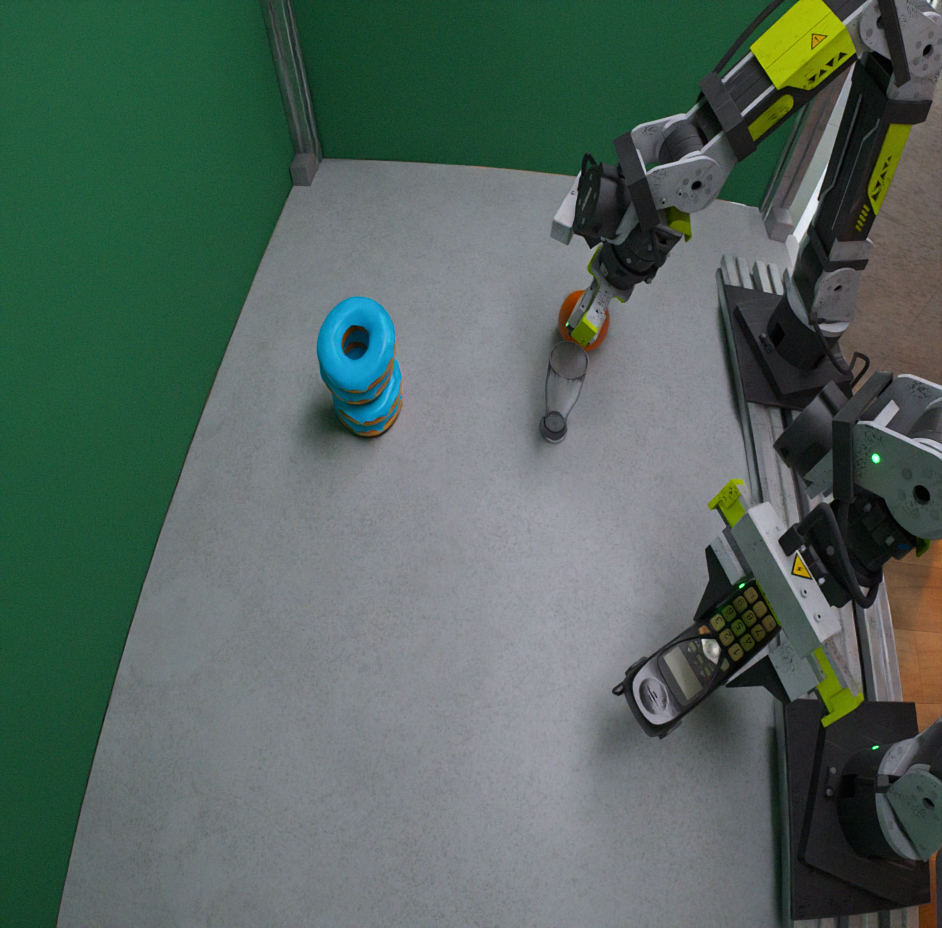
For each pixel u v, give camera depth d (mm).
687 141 450
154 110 520
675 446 663
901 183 852
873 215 459
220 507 642
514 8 706
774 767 491
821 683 351
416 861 472
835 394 327
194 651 564
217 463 670
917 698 1204
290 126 868
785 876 436
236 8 643
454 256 824
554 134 856
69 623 474
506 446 669
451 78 807
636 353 731
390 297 788
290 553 614
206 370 708
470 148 903
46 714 441
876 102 380
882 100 370
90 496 498
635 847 469
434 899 457
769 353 650
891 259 977
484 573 598
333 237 854
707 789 488
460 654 559
